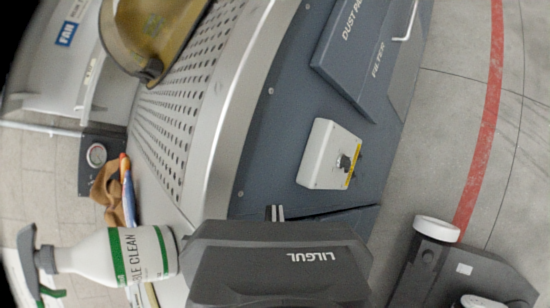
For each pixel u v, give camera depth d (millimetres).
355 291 82
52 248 57
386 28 390
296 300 65
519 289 537
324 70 274
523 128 703
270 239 106
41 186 193
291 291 76
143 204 288
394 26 422
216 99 171
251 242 101
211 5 234
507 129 743
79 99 243
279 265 91
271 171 283
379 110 499
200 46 216
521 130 709
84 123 275
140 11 163
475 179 808
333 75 294
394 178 978
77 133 326
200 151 177
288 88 257
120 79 418
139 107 398
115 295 527
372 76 406
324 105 338
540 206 649
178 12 210
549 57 598
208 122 174
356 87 365
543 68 627
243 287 73
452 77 866
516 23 674
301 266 93
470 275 644
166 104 257
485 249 760
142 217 292
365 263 124
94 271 99
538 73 646
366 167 610
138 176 320
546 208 632
